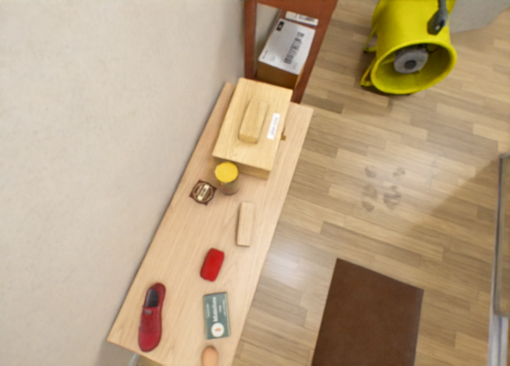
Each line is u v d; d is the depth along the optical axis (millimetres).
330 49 1560
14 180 303
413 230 1232
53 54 297
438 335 1096
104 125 418
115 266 615
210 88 834
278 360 1056
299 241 1205
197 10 584
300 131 867
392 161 1340
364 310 1110
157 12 451
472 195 1291
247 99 787
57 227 393
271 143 743
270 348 1069
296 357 1061
